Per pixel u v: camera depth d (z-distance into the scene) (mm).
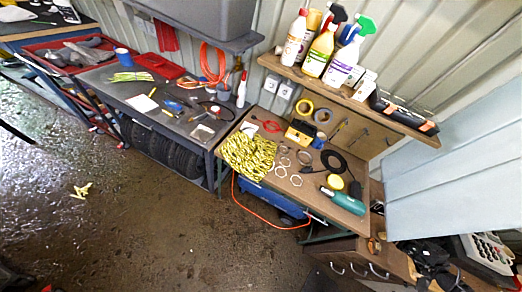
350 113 912
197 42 1041
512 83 592
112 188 1393
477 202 979
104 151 1566
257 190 1370
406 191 1145
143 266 1147
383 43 667
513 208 910
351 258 1001
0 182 1235
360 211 774
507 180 823
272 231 1498
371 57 715
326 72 683
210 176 1228
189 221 1384
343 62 623
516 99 615
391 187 1179
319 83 697
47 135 1527
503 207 925
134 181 1469
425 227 1034
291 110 1091
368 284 1315
